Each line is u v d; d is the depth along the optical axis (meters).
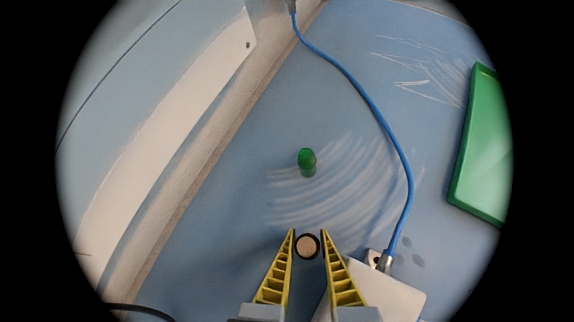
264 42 0.296
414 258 0.197
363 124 0.268
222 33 0.157
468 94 0.258
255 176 0.265
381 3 0.367
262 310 0.101
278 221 0.237
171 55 0.127
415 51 0.304
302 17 0.362
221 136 0.296
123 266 0.214
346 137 0.265
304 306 0.198
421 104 0.265
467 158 0.223
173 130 0.154
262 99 0.314
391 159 0.243
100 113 0.102
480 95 0.251
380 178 0.236
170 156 0.161
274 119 0.295
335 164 0.253
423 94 0.270
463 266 0.183
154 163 0.149
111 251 0.137
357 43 0.329
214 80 0.171
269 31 0.295
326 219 0.229
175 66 0.134
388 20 0.343
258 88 0.327
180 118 0.155
